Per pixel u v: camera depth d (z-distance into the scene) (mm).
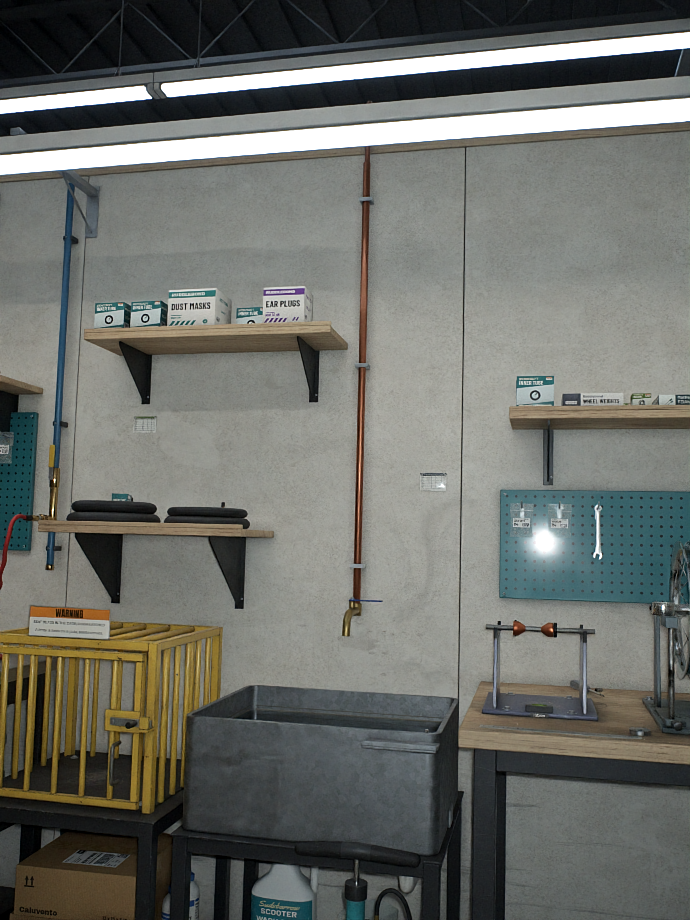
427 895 1848
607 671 2338
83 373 2769
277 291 2439
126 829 2016
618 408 2182
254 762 1978
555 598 2366
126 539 2683
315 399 2587
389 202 2596
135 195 2788
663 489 2349
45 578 2732
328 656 2510
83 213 2824
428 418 2510
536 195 2500
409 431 2518
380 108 2161
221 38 6396
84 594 2697
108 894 2203
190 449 2664
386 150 2607
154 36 6320
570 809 2326
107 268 2785
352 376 2572
